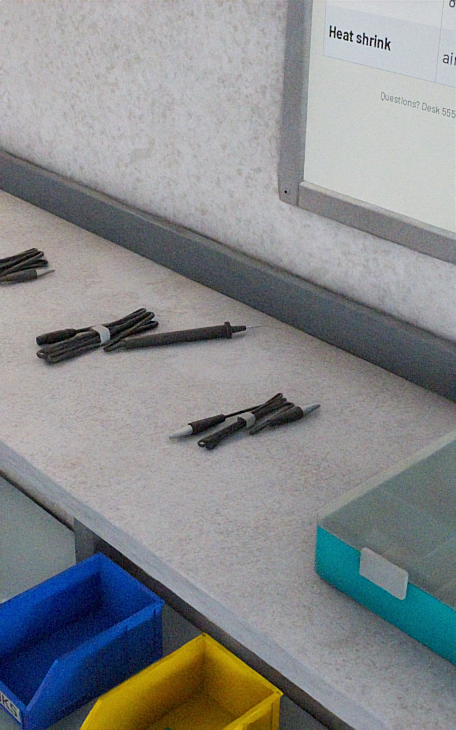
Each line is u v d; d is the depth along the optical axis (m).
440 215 0.796
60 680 1.069
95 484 0.719
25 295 0.973
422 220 0.809
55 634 1.192
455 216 0.786
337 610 0.615
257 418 0.792
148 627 1.135
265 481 0.725
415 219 0.813
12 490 1.433
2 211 1.154
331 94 0.837
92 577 1.204
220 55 0.921
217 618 0.628
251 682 1.051
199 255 0.988
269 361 0.872
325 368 0.863
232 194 0.964
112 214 1.068
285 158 0.885
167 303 0.963
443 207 0.791
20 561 1.306
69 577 1.179
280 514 0.693
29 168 1.156
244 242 0.971
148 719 1.074
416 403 0.817
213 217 0.992
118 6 1.000
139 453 0.752
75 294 0.976
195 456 0.750
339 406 0.812
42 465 0.738
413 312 0.850
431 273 0.825
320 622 0.606
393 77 0.789
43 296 0.972
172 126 0.996
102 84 1.053
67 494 0.716
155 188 1.042
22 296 0.971
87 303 0.960
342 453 0.756
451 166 0.775
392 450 0.760
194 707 1.102
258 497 0.709
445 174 0.781
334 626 0.603
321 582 0.636
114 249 1.068
